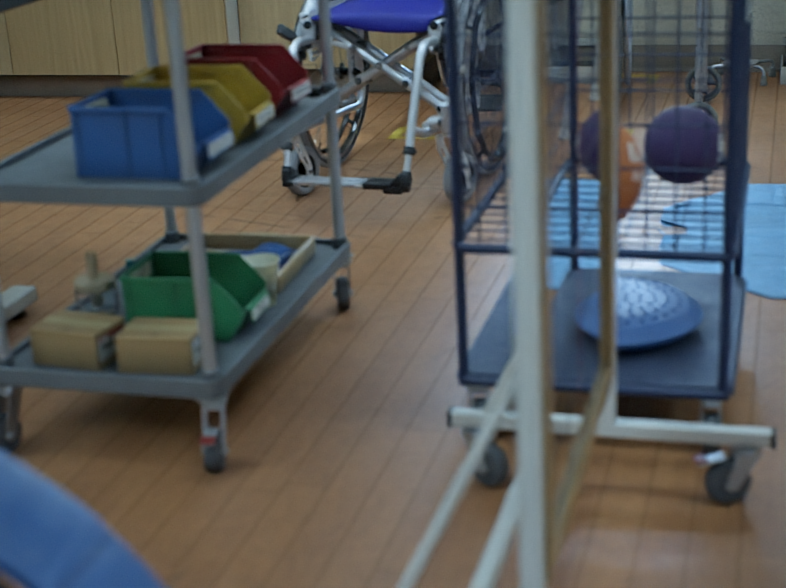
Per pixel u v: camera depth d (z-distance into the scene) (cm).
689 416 258.0
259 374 286.9
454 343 297.1
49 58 552.5
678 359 251.7
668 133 264.4
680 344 258.2
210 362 242.5
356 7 400.0
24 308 324.1
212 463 243.2
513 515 201.5
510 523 199.4
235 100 272.2
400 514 229.2
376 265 347.6
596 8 190.6
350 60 426.6
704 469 238.3
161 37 536.9
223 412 246.3
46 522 128.1
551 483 163.5
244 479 243.7
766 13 533.1
